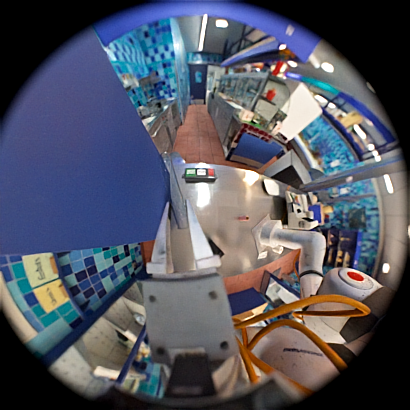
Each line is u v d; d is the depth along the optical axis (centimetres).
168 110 51.5
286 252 29.4
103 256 36.7
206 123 144.6
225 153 119.1
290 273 94.5
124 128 5.3
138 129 8.4
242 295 90.7
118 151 6.6
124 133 5.9
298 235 10.9
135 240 13.8
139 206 16.0
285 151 93.0
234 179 33.5
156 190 24.8
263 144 60.0
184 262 30.5
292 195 23.9
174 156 62.5
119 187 9.2
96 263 26.6
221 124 91.4
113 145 5.2
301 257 8.2
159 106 43.1
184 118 136.5
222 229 31.6
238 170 34.0
